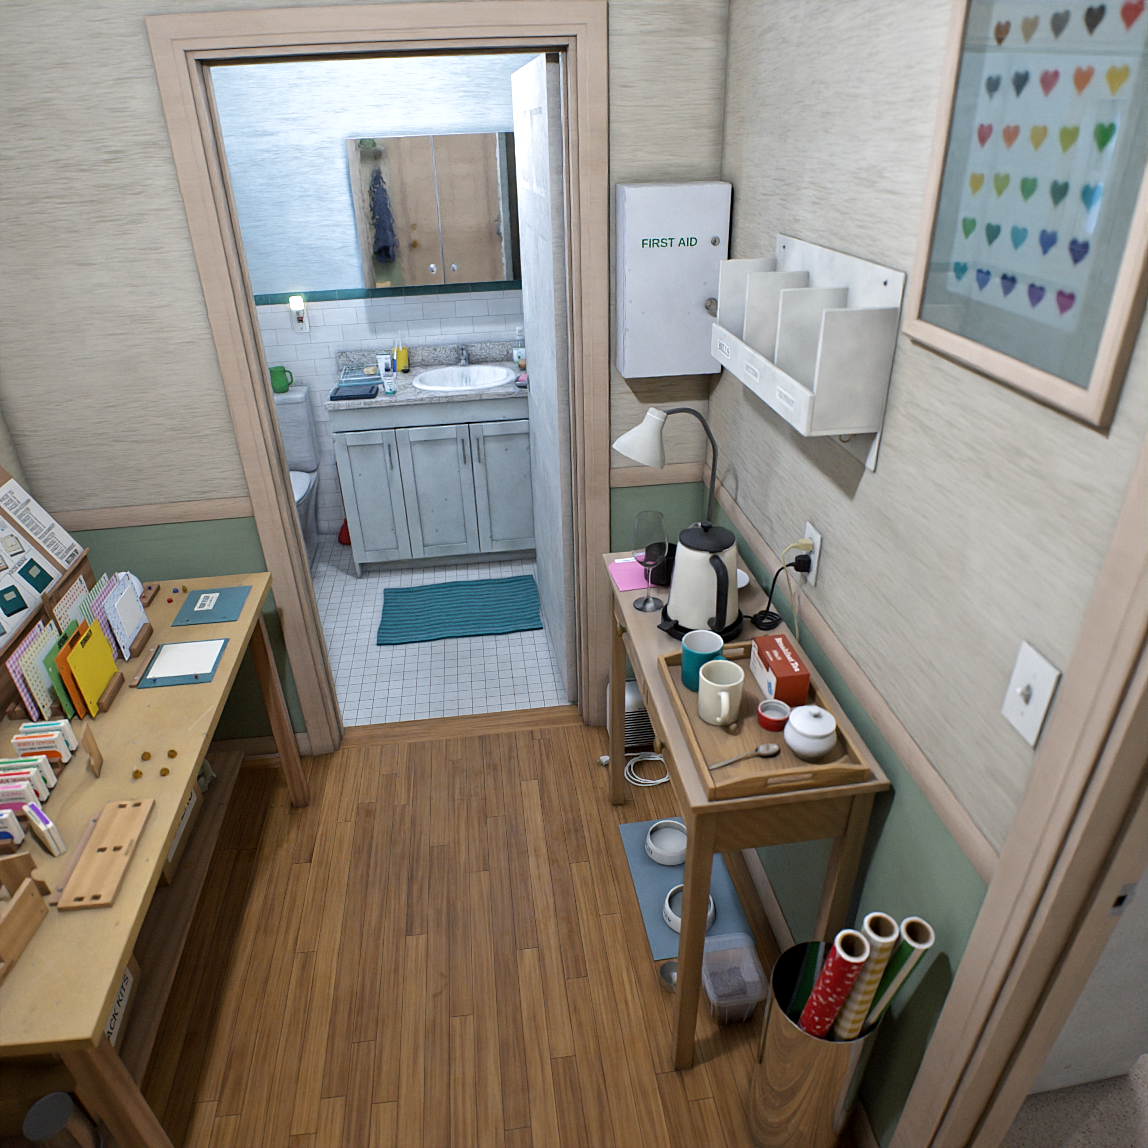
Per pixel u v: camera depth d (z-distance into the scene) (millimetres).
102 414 2067
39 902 1182
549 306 2295
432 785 2545
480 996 1910
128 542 2249
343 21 1708
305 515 3595
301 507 3516
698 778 1359
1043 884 971
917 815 1286
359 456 3444
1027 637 979
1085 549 867
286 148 3291
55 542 1943
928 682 1222
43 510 1960
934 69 1051
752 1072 1730
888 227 1216
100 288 1919
